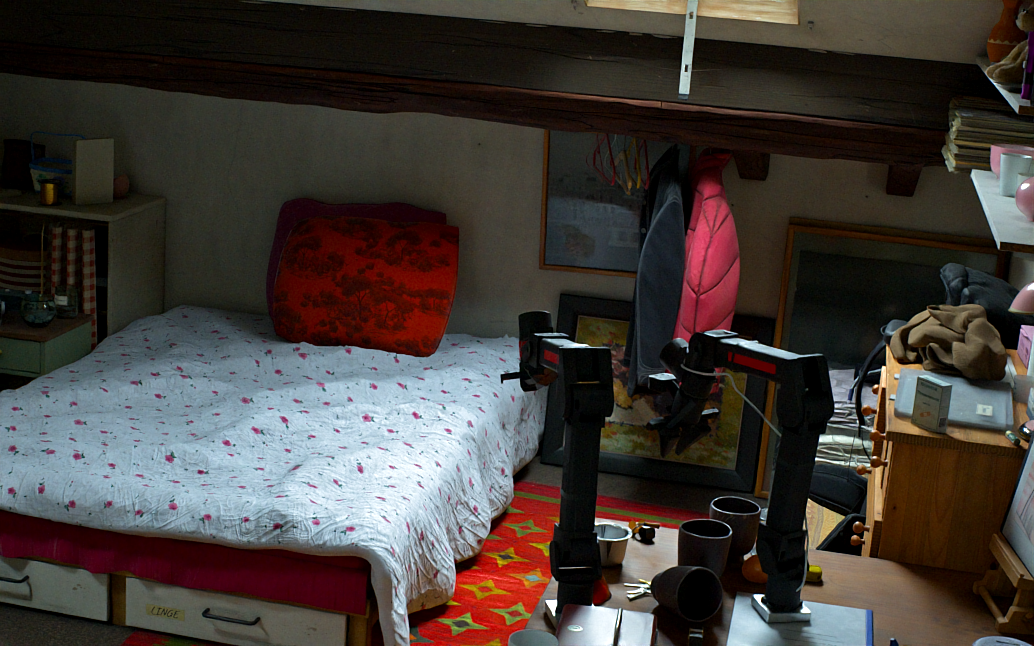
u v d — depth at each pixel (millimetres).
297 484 4133
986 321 3555
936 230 5372
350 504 4076
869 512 3470
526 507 5297
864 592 2936
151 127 5936
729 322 4936
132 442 4488
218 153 5899
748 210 5503
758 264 5538
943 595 2946
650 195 5090
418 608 4335
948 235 5349
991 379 3380
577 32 4695
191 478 4252
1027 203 3263
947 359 3439
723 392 5612
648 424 2943
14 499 4104
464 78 4806
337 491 4198
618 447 5700
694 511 5366
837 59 4546
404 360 5391
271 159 5857
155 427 4628
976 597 2947
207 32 4957
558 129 4944
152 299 5977
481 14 4715
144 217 5817
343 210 5716
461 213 5740
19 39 5109
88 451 4273
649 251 4926
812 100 4589
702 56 4629
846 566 3054
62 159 5920
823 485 4420
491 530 5076
